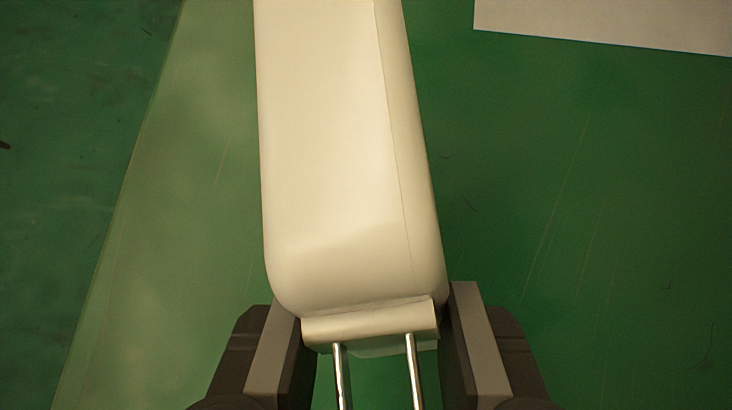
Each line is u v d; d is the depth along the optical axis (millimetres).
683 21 257
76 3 1236
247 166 229
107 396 198
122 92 1160
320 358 203
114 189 1086
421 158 93
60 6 1233
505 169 230
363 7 103
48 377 964
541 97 243
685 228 223
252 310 111
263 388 84
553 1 260
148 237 218
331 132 95
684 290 214
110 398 198
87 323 206
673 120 240
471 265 216
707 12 259
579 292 213
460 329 97
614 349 206
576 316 210
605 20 257
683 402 200
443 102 241
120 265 214
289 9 106
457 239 220
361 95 97
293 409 88
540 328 208
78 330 206
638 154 234
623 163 232
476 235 221
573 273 216
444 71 246
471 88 244
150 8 1234
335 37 102
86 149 1114
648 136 237
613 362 205
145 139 233
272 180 94
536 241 220
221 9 256
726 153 235
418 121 96
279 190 93
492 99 242
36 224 1059
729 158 234
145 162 229
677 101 243
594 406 199
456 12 257
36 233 1053
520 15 257
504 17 256
